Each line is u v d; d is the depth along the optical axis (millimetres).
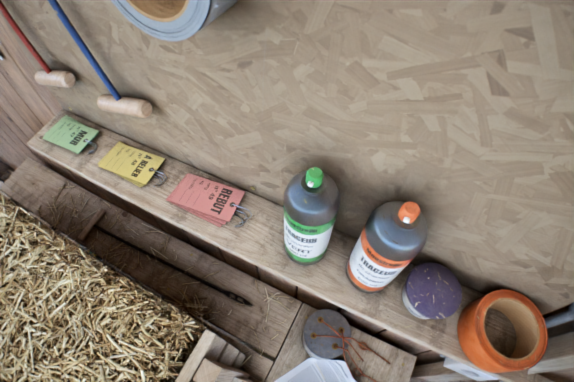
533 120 228
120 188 555
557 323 432
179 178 565
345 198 433
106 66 446
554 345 449
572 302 406
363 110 301
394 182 361
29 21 441
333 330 823
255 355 918
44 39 464
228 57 326
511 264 376
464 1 190
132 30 358
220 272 1045
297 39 272
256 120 388
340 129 335
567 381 632
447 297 411
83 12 369
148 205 538
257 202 541
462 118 258
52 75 496
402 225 319
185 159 571
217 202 531
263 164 462
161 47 360
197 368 502
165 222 1107
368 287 436
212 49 327
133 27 353
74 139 603
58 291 553
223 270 1048
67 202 1178
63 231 1116
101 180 564
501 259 378
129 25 353
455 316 445
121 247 1084
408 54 237
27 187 1214
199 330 636
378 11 222
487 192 307
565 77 192
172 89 417
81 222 1136
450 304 407
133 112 452
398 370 895
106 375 486
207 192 542
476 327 390
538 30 180
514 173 274
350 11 231
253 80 336
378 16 225
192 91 401
